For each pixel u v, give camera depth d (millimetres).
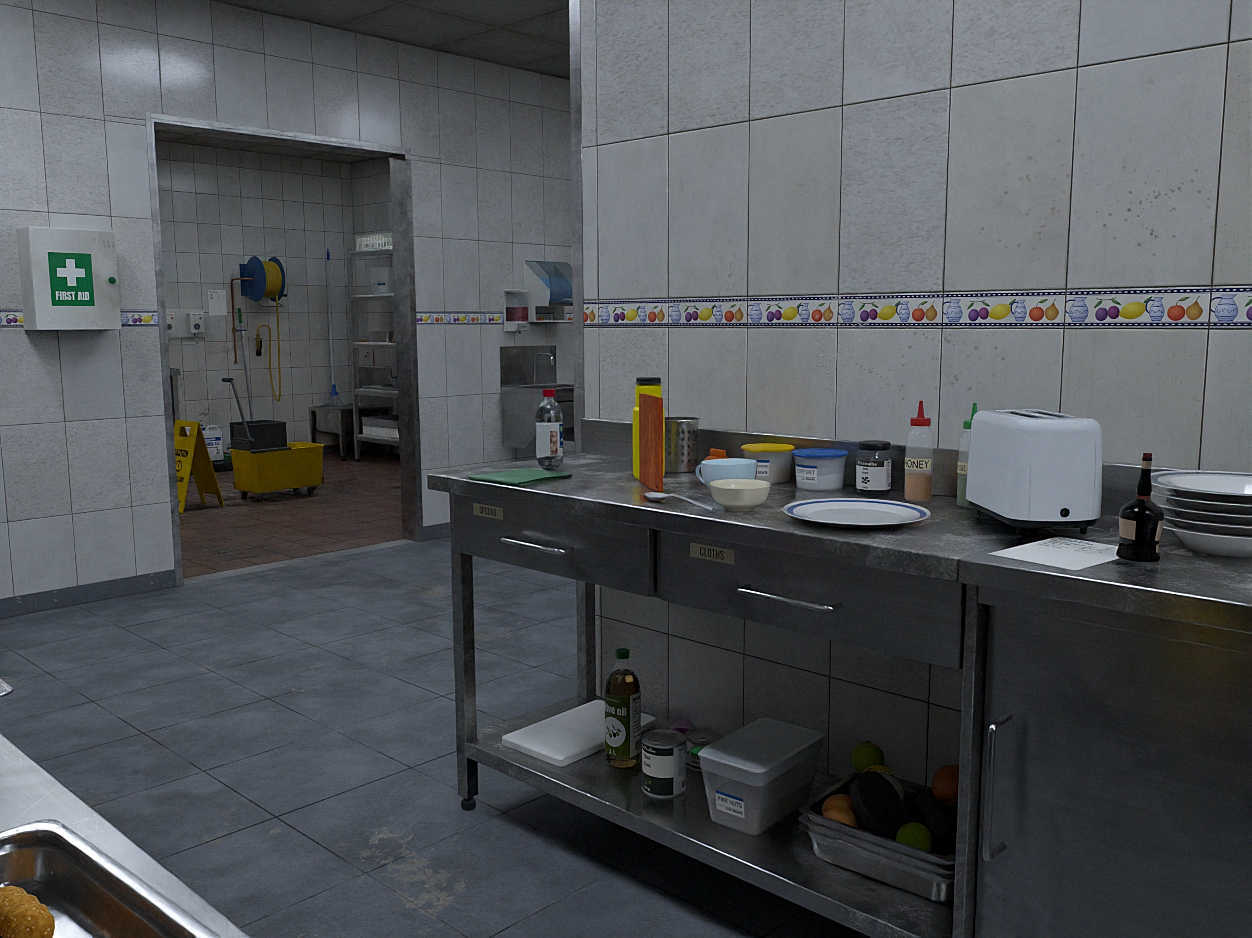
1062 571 1567
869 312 2343
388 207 9685
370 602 4773
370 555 5732
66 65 4517
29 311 4423
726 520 1976
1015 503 1798
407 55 5725
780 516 2015
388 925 2218
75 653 4051
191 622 4465
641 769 2530
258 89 5140
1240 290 1841
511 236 6360
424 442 6038
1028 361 2110
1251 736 1458
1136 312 1962
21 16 4378
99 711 3446
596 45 2822
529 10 5116
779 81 2441
